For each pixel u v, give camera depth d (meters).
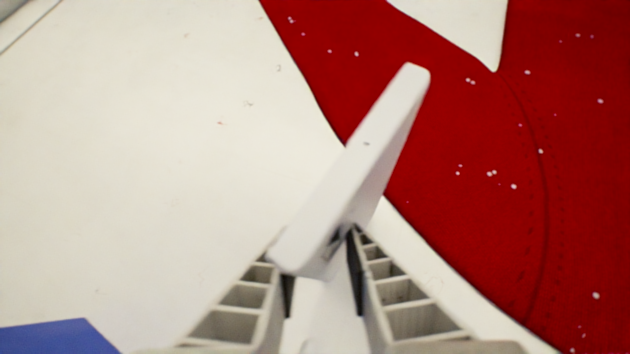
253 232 0.221
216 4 0.373
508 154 0.214
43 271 0.230
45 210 0.257
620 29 0.254
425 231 0.198
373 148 0.067
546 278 0.173
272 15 0.335
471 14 0.301
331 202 0.062
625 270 0.170
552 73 0.242
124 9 0.398
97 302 0.212
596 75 0.235
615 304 0.163
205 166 0.256
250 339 0.059
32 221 0.254
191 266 0.215
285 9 0.333
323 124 0.260
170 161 0.264
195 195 0.244
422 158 0.221
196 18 0.365
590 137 0.211
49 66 0.359
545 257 0.178
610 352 0.155
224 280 0.207
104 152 0.280
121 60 0.345
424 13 0.312
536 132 0.219
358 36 0.295
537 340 0.167
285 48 0.315
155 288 0.211
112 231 0.238
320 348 0.180
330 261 0.099
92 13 0.404
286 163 0.246
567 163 0.204
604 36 0.253
